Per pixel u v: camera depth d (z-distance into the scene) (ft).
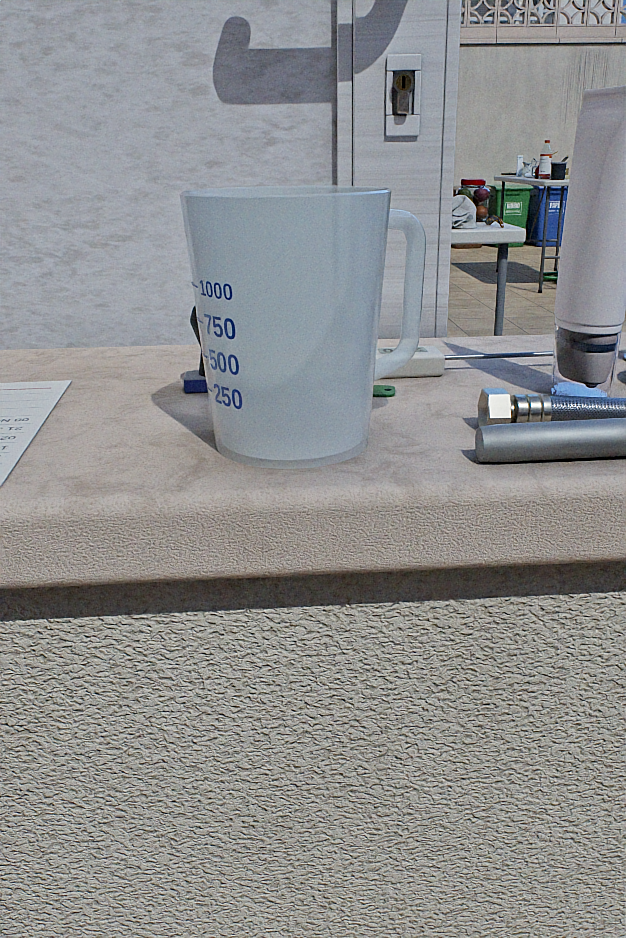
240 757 1.640
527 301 17.613
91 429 1.669
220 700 1.588
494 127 27.280
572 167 1.721
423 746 1.661
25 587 1.380
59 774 1.624
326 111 2.368
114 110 2.413
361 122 2.327
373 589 1.524
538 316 16.026
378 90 2.294
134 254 2.559
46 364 2.193
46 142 2.461
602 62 26.798
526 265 23.029
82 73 2.384
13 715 1.568
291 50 2.319
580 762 1.703
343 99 2.318
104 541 1.345
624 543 1.413
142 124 2.421
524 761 1.692
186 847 1.712
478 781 1.703
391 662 1.584
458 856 1.773
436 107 2.297
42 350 2.351
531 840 1.770
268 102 2.372
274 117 2.385
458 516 1.373
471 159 27.589
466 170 27.704
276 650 1.557
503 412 1.577
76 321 2.650
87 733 1.595
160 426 1.681
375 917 1.820
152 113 2.408
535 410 1.591
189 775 1.647
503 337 2.428
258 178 2.448
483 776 1.699
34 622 1.500
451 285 19.831
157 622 1.518
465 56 26.457
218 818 1.691
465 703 1.630
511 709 1.643
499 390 1.610
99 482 1.398
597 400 1.607
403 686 1.606
